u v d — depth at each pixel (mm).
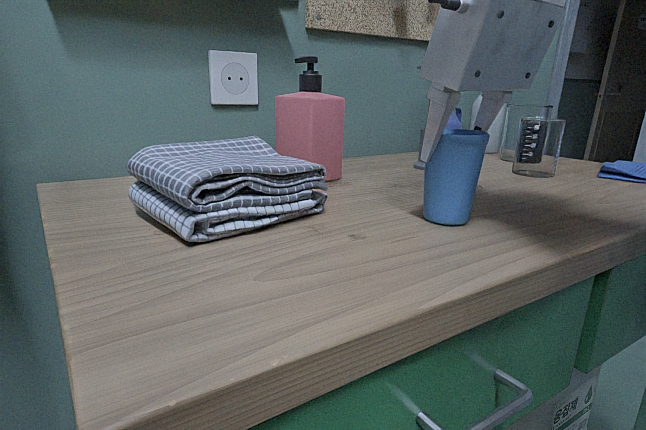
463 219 461
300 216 476
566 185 682
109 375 217
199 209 377
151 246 385
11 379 653
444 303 301
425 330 296
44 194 546
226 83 707
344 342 253
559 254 394
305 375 242
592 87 3840
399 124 957
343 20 793
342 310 284
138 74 638
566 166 852
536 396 454
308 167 451
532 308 397
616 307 516
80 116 611
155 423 196
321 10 763
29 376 666
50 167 607
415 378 321
